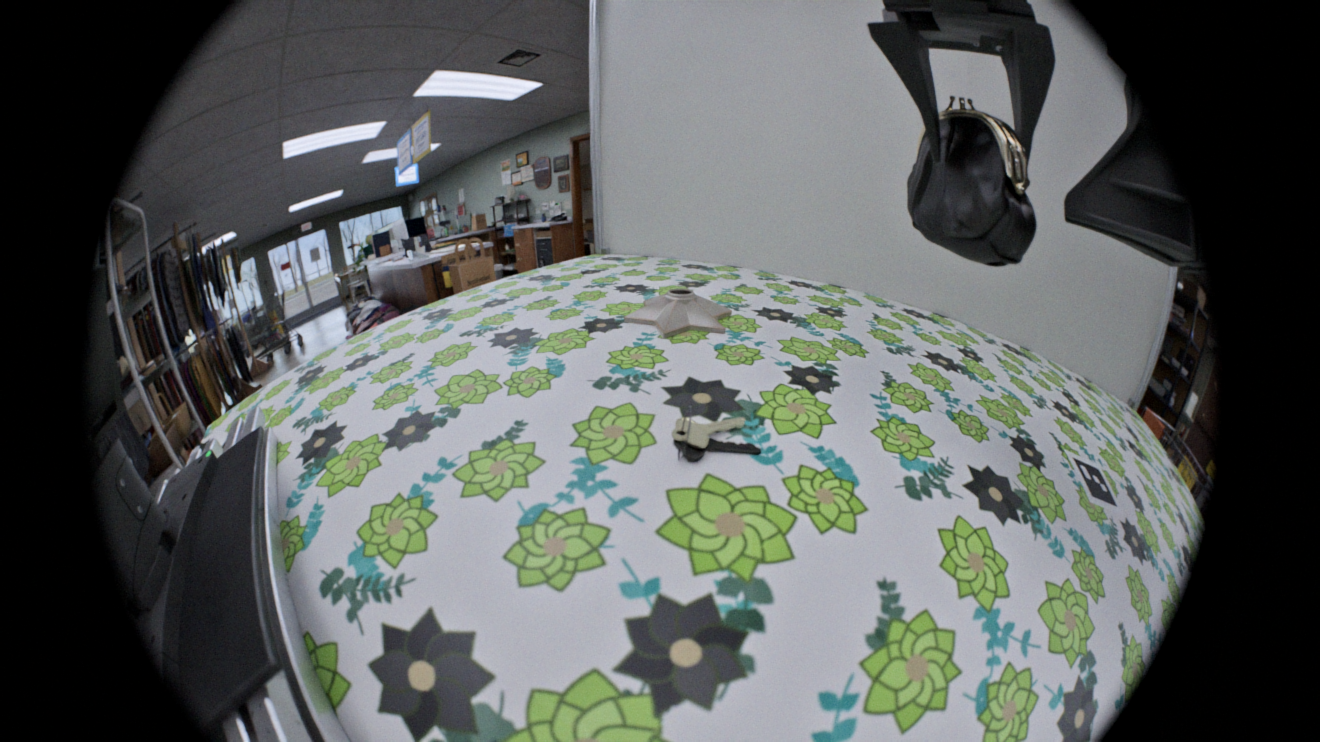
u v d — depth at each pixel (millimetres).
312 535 105
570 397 229
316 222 4534
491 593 105
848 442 180
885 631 82
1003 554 88
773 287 510
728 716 67
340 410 211
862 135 390
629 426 201
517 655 84
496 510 142
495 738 55
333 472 149
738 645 90
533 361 280
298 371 289
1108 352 188
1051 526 85
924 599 87
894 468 157
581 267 665
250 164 851
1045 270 267
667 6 394
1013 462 140
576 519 141
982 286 377
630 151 652
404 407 217
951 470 148
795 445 181
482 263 2103
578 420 206
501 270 4905
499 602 102
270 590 57
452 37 964
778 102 438
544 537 131
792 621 95
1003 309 362
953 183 96
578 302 432
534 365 273
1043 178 192
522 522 138
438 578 106
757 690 74
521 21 1023
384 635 77
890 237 457
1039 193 214
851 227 492
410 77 1242
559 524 138
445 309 453
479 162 4530
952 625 72
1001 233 75
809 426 196
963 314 424
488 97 2165
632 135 627
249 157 756
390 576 101
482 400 226
